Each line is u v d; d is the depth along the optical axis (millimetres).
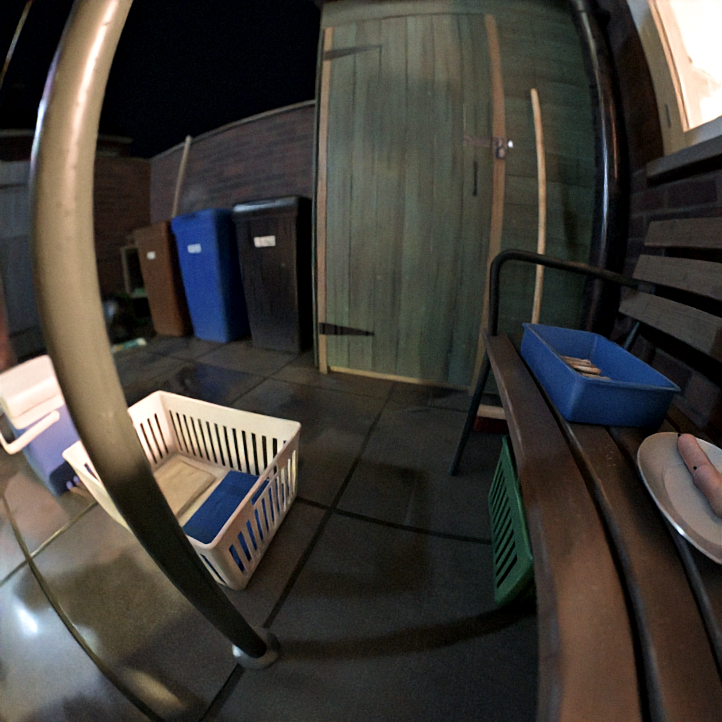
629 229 634
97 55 55
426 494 707
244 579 432
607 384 241
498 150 838
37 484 497
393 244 1118
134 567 407
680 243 329
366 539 575
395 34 755
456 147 903
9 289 1186
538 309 851
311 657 321
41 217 77
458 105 832
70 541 392
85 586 311
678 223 333
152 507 162
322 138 1033
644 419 242
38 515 405
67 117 63
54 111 55
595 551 127
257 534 477
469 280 1074
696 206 316
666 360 477
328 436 947
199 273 1657
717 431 274
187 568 190
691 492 136
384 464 823
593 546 132
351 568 503
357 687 273
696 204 313
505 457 587
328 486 732
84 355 115
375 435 962
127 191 2123
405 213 1059
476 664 295
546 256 513
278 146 1873
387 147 979
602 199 634
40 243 81
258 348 1771
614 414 253
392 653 333
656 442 197
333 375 1419
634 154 515
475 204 964
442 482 748
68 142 71
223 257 1615
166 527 174
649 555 108
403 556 531
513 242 968
